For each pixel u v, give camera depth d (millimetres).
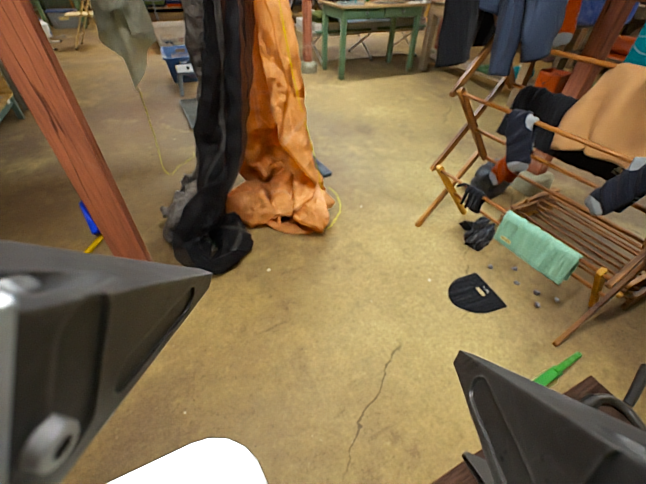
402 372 1212
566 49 2974
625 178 932
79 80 3741
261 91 1366
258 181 1835
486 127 2980
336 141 2686
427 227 1863
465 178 2285
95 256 67
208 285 96
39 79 776
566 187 2226
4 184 2094
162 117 2981
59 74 811
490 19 1282
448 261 1659
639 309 1458
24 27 714
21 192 2031
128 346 57
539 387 78
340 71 3919
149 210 1923
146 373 1187
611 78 1022
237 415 1087
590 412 68
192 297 85
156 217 1874
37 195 2011
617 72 1006
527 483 62
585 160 1270
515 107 1452
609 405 1103
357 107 3291
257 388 1155
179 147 2540
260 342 1291
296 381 1178
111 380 55
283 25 1119
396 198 2077
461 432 1064
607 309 1453
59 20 5926
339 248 1713
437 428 1071
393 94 3624
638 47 1040
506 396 74
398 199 2069
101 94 3405
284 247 1709
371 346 1289
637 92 968
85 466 971
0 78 2684
